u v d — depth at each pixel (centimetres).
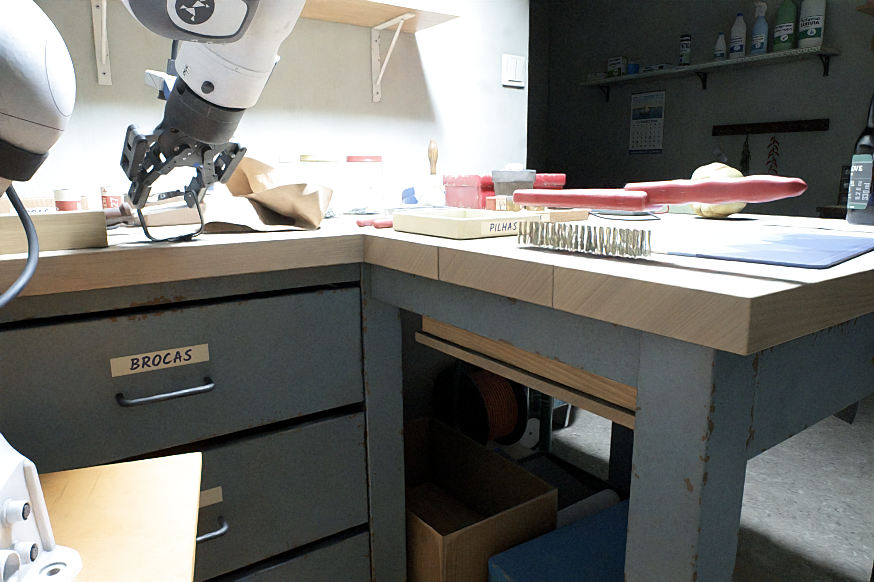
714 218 99.9
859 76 287.3
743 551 152.2
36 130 33.6
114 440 69.8
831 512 168.9
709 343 40.5
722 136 343.5
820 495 178.0
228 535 79.9
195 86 59.1
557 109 451.7
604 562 94.7
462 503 132.1
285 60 131.4
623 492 132.3
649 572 49.0
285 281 79.3
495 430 152.0
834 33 293.7
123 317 68.3
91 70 110.9
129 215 79.2
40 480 54.0
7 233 60.7
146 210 81.2
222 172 72.8
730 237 68.7
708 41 348.2
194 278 68.8
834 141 300.2
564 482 141.6
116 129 114.9
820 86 302.3
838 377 55.9
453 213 87.9
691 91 361.1
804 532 159.7
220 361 75.6
